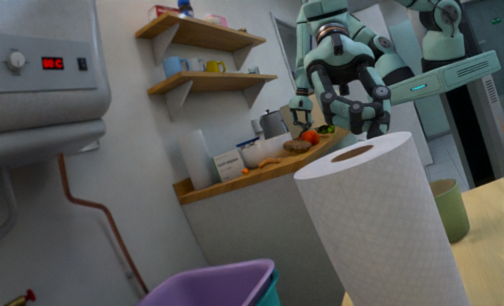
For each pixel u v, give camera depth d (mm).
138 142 873
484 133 1236
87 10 498
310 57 436
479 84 1196
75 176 577
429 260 248
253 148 1105
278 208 956
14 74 291
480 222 499
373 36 1340
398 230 237
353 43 465
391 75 1258
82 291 458
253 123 1752
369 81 433
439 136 4915
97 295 496
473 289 334
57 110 393
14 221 311
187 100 1226
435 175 3109
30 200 411
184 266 869
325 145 1188
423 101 4830
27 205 398
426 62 1011
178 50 1244
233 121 1564
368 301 243
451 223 461
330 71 451
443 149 4062
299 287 977
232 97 1627
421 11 999
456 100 1313
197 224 982
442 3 931
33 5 342
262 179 946
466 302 280
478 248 422
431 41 989
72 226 513
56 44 398
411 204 248
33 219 402
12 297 268
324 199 236
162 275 756
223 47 1597
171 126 1074
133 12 977
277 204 955
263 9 2476
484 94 1197
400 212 240
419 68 4797
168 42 1056
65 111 414
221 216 972
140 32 963
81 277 475
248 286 687
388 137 315
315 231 955
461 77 967
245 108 1737
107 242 608
